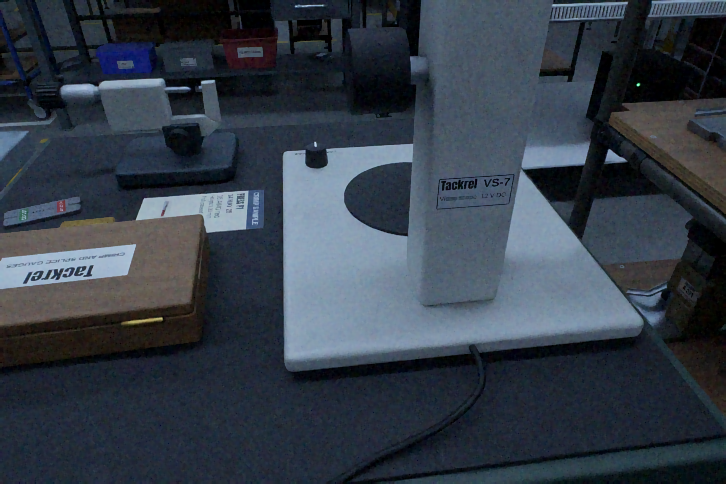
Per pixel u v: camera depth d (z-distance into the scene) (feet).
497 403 1.122
